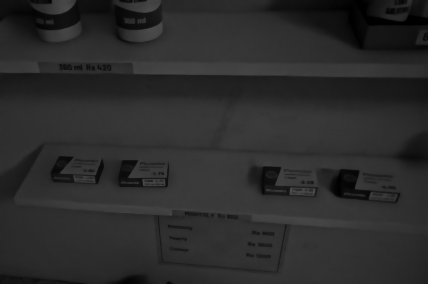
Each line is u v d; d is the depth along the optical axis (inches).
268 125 31.42
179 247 41.97
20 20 27.80
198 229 39.84
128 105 32.30
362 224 27.10
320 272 41.01
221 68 21.82
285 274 42.05
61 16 23.79
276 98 29.90
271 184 28.76
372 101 28.87
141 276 46.22
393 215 27.14
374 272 39.76
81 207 30.43
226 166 31.80
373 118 29.67
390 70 20.47
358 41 21.99
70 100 32.87
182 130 32.96
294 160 31.73
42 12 23.61
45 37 24.63
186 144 33.77
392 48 21.16
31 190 31.46
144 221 40.42
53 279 49.44
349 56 21.07
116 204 29.73
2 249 47.23
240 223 38.42
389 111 29.14
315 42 22.44
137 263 44.84
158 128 33.21
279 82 29.09
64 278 48.93
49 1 23.16
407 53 20.86
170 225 40.12
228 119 31.65
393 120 29.52
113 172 32.27
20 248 46.55
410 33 20.58
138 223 40.75
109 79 31.11
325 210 27.88
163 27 25.30
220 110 31.26
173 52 22.82
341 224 27.40
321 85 28.73
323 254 39.32
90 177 31.05
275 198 29.01
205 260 42.61
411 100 28.38
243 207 28.62
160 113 32.29
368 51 21.30
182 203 29.32
